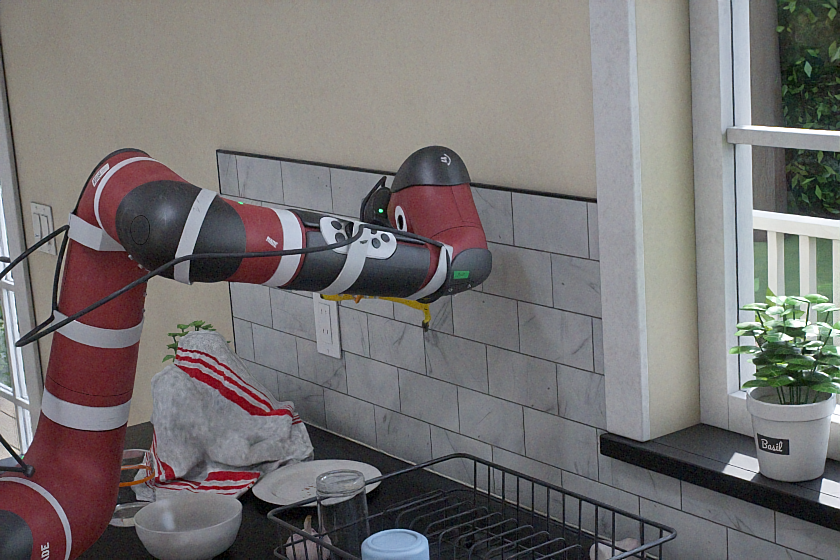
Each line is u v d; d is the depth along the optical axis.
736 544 1.862
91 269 1.764
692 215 1.958
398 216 1.957
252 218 1.662
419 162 1.918
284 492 2.309
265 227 1.667
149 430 2.687
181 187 1.637
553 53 1.981
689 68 1.919
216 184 2.796
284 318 2.666
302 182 2.534
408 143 2.281
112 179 1.697
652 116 1.891
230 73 2.678
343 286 1.751
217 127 2.753
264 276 1.685
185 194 1.626
